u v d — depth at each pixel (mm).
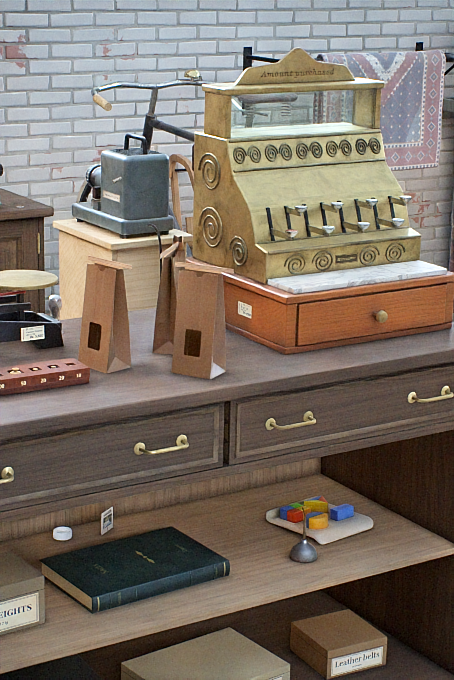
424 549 3237
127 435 2681
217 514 3404
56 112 5450
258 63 5874
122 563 3045
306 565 3141
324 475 3665
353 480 3567
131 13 5521
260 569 3116
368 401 2977
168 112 5705
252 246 3039
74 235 3493
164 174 3398
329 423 2935
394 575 3476
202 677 3173
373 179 3232
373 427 2999
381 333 3087
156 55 5621
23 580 2803
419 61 5889
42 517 3272
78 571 3002
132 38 5547
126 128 5622
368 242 3131
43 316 3023
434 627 3373
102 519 3264
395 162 5942
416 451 3347
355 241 3119
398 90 5866
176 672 3191
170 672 3191
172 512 3409
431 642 3389
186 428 2749
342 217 3148
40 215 4883
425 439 3314
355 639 3338
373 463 3490
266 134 3157
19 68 5330
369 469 3506
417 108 5940
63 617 2878
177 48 5663
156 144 5714
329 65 3218
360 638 3343
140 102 5632
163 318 2940
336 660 3298
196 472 2788
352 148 3239
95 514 3346
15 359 2888
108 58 5514
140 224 3393
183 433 2748
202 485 3491
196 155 3180
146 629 2844
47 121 5441
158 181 3394
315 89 3164
